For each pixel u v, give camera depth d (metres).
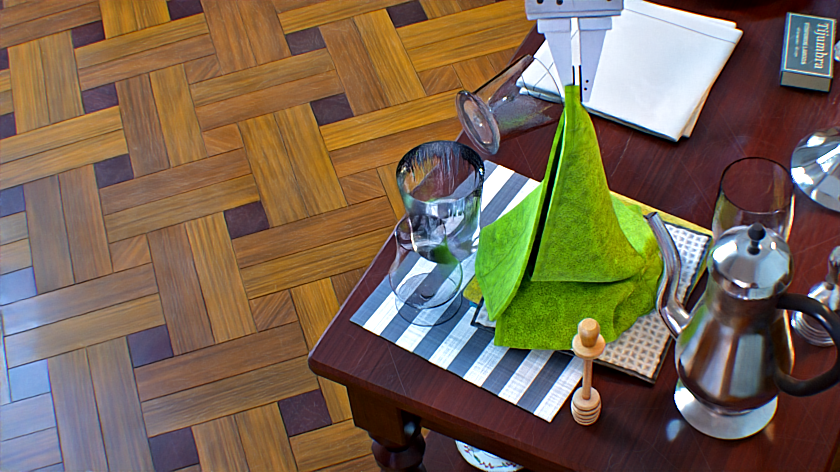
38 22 2.932
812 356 1.257
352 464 2.097
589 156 1.189
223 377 2.230
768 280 1.053
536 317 1.290
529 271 1.310
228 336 2.289
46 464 2.133
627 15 1.603
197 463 2.118
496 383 1.266
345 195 2.491
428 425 1.380
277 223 2.457
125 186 2.554
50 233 2.486
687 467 1.188
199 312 2.329
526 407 1.245
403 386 1.275
